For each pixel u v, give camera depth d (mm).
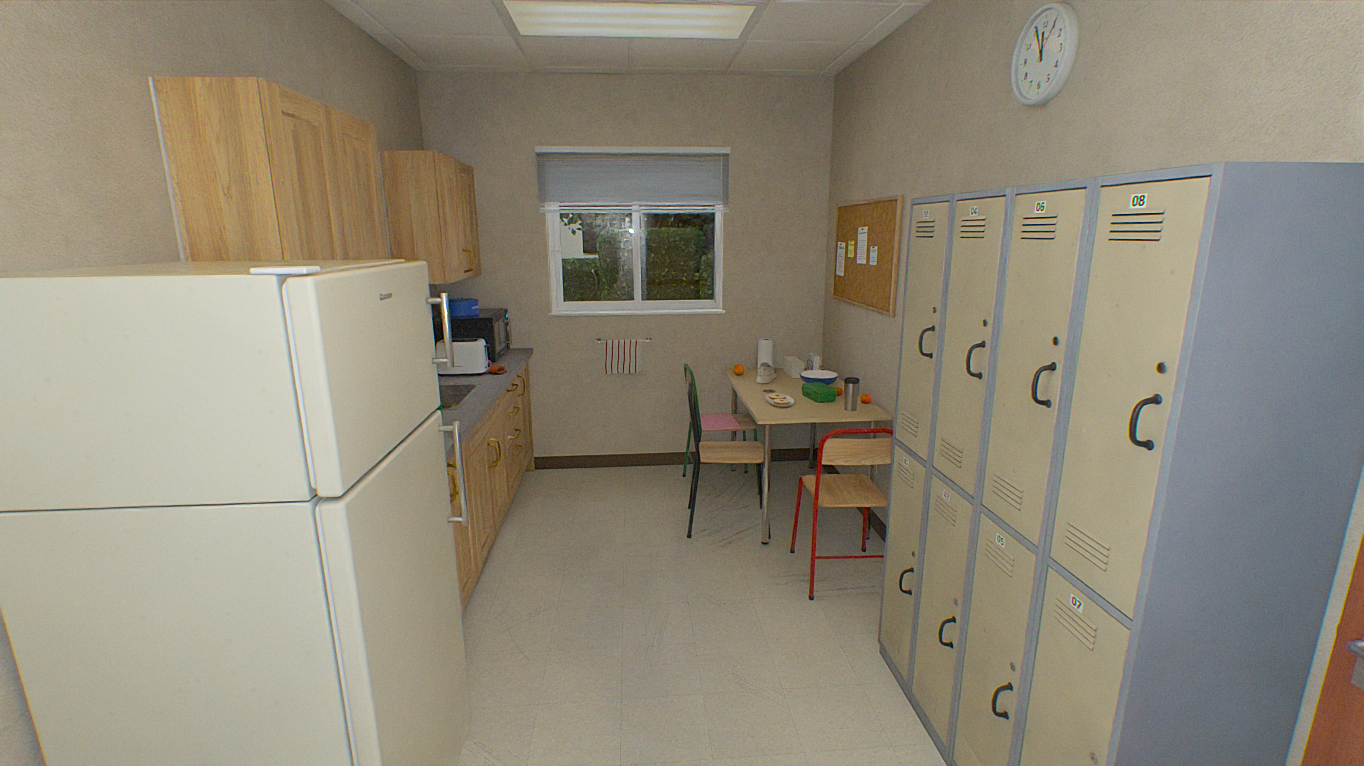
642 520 3818
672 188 4239
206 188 1809
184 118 1763
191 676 1330
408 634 1615
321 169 2079
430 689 1773
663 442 4682
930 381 2080
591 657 2586
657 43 3424
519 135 4121
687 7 2865
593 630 2762
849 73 3910
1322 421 1158
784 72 4063
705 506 4008
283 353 1194
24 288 1131
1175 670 1262
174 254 1826
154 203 1753
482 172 4155
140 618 1292
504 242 4267
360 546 1347
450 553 1998
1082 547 1385
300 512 1268
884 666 2521
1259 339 1110
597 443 4643
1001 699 1710
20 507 1220
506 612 2897
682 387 4598
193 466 1229
